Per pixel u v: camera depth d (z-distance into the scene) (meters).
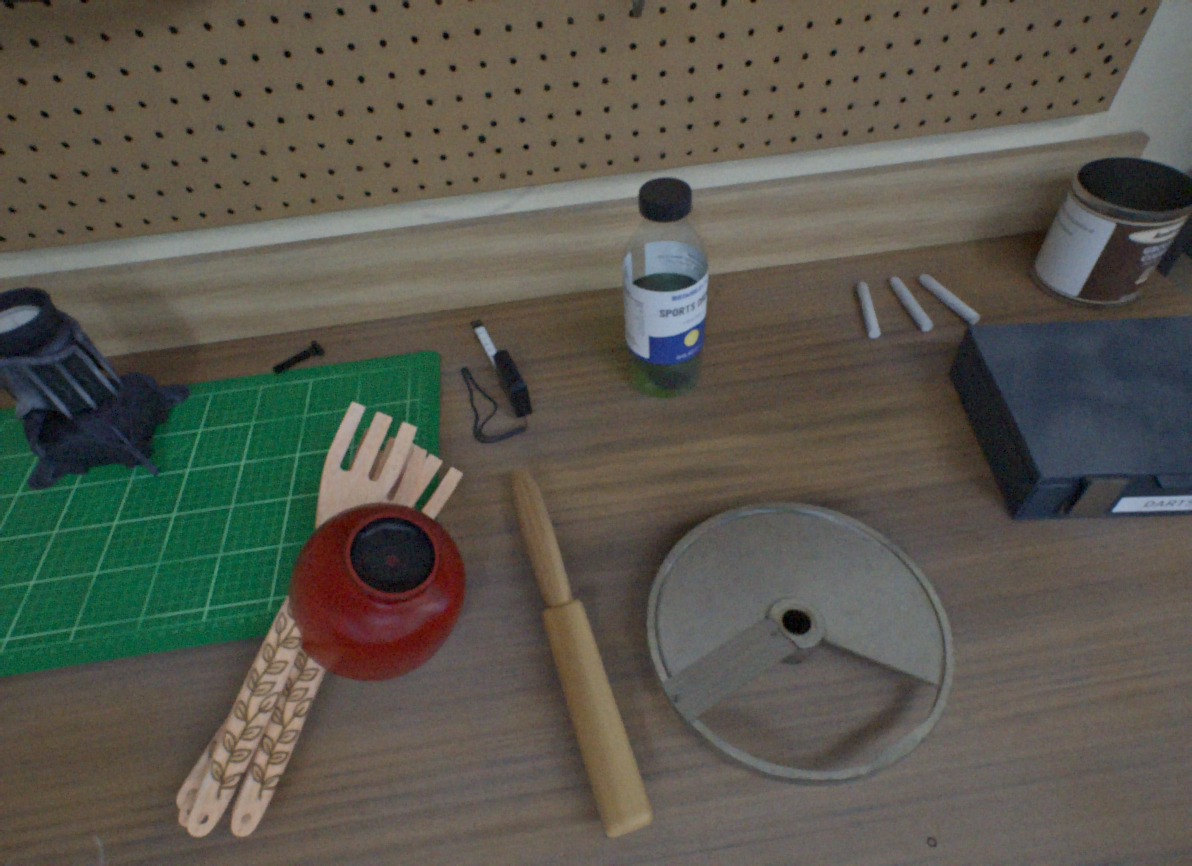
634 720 0.494
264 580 0.581
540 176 0.689
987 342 0.629
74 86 0.580
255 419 0.701
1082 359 0.608
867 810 0.449
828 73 0.652
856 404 0.671
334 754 0.492
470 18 0.580
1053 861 0.426
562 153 0.675
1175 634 0.511
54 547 0.616
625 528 0.598
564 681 0.475
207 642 0.548
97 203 0.651
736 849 0.440
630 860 0.439
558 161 0.680
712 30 0.612
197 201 0.662
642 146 0.680
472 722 0.500
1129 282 0.710
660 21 0.601
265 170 0.649
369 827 0.460
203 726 0.510
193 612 0.566
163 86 0.587
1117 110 0.747
